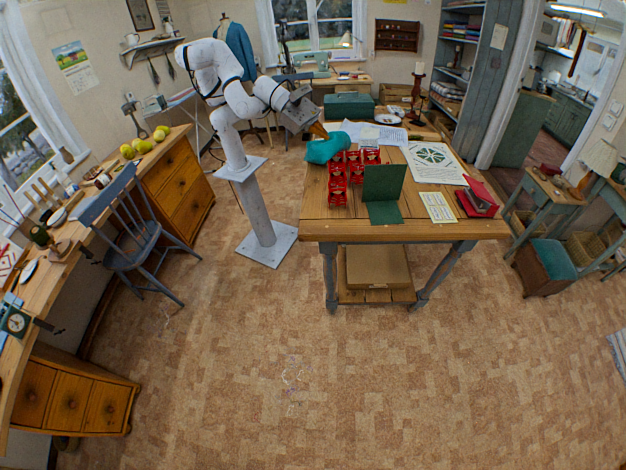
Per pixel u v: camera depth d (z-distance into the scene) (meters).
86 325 1.042
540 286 0.905
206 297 1.267
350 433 0.760
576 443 0.431
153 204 1.130
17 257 0.557
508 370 0.814
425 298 0.921
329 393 0.888
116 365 0.953
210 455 0.692
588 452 0.358
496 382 0.792
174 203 1.304
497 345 0.913
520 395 0.715
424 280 1.233
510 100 1.358
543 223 1.160
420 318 1.086
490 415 0.697
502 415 0.680
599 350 0.692
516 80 1.214
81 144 1.002
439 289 1.183
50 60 0.599
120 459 0.594
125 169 0.774
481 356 0.895
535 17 0.782
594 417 0.468
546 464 0.437
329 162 0.660
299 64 1.868
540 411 0.627
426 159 0.709
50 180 0.845
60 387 0.441
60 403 0.414
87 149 1.061
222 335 1.104
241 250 1.480
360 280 0.971
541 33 0.913
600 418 0.443
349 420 0.799
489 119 1.624
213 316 1.181
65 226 0.709
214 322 1.156
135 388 0.827
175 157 1.282
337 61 2.102
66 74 0.749
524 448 0.538
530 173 0.957
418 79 0.835
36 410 0.304
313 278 1.313
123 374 0.921
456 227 0.502
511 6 0.839
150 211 1.027
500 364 0.845
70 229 0.686
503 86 1.357
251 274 1.362
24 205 0.695
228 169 1.018
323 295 1.234
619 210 0.596
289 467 0.671
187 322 1.157
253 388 0.917
